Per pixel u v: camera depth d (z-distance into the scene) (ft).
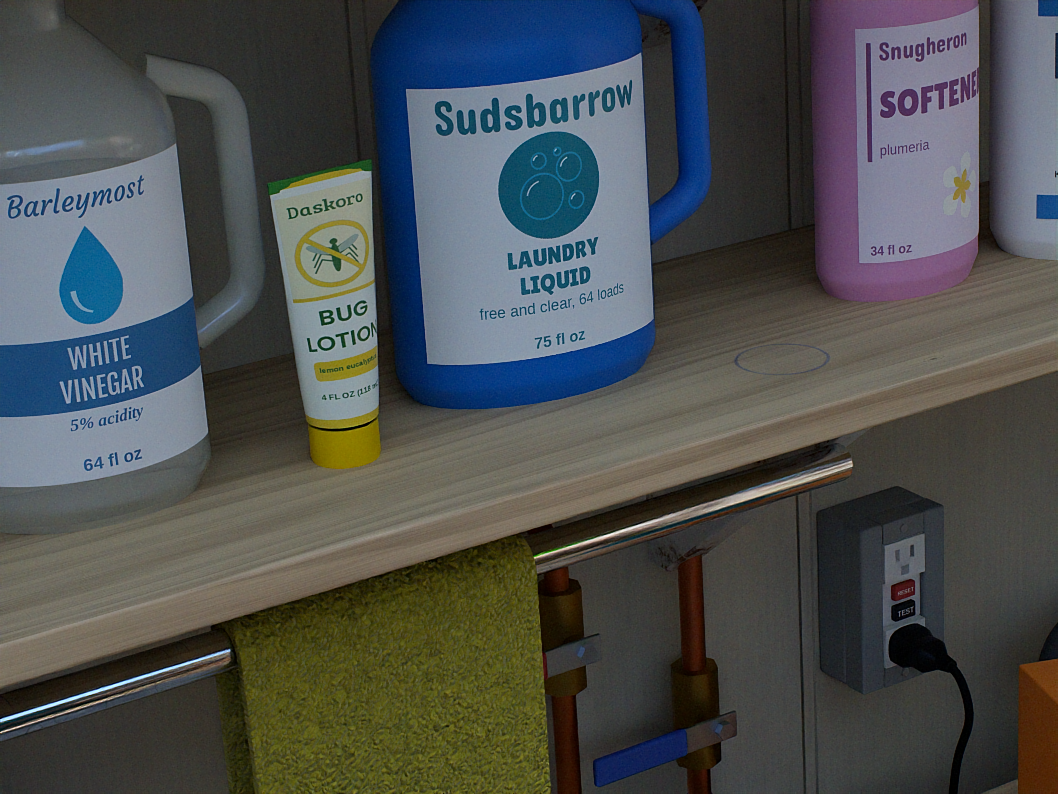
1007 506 5.898
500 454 4.192
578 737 5.233
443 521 3.964
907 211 4.762
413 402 4.456
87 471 3.941
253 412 4.458
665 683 5.477
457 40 4.176
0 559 3.899
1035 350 4.561
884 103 4.684
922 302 4.811
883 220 4.760
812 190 5.339
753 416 4.288
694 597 5.296
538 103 4.227
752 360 4.557
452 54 4.177
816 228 4.858
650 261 4.494
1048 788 5.103
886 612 5.571
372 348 4.157
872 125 4.698
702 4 4.840
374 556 3.912
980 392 4.516
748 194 5.250
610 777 5.197
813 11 4.704
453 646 4.250
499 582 4.271
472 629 4.263
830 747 5.794
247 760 4.219
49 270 3.824
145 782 4.841
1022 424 5.854
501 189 4.256
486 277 4.304
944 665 5.476
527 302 4.331
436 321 4.339
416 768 4.271
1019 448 5.869
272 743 4.105
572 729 5.209
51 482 3.934
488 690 4.309
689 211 4.553
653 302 4.548
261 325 4.717
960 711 5.993
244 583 3.799
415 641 4.207
